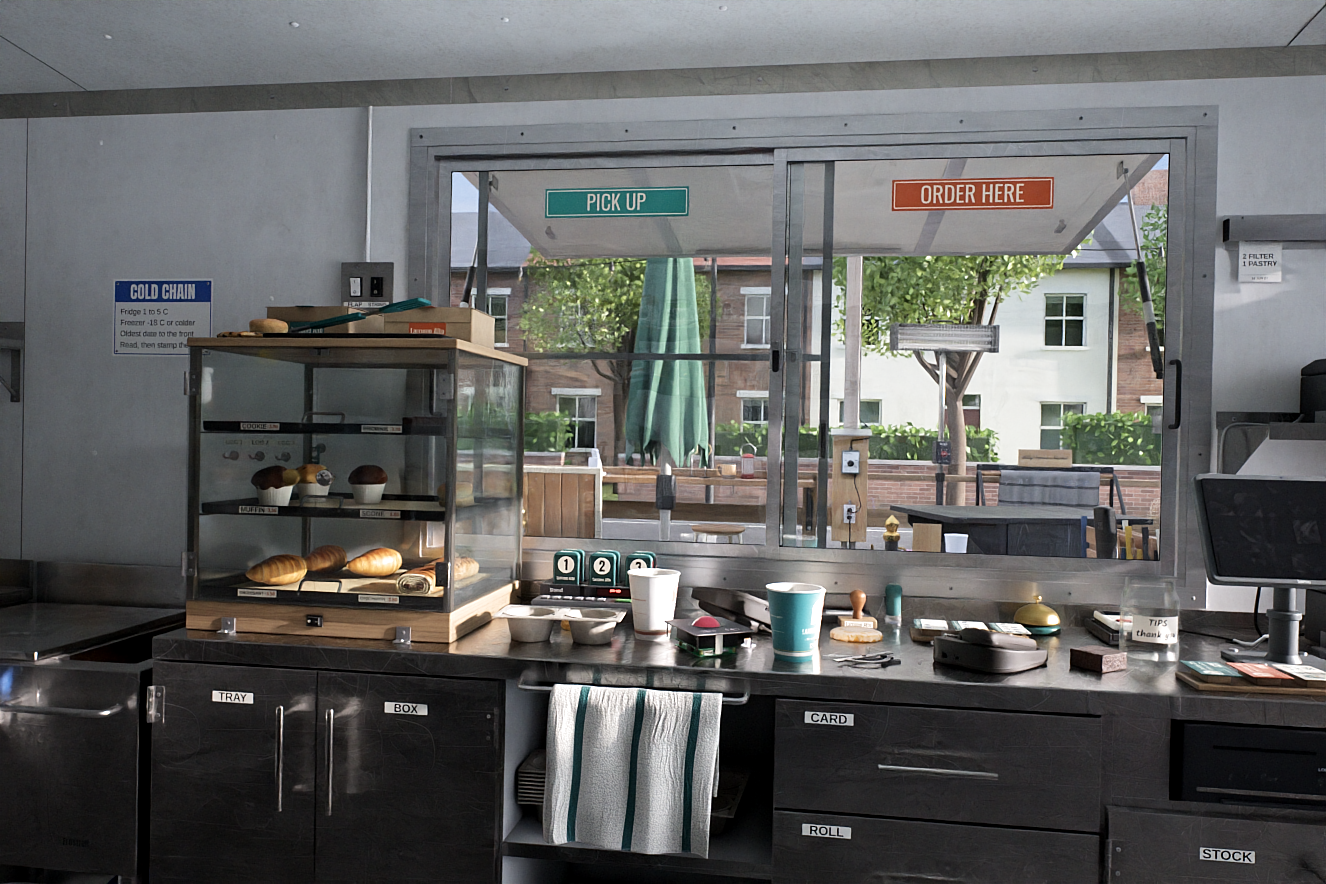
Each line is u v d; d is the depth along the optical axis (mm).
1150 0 1658
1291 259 1789
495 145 2017
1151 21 1723
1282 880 1334
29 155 2182
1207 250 1807
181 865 1585
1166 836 1357
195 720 1580
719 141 1946
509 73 2004
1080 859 1374
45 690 1627
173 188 2129
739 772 1743
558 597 1828
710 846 1535
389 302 2045
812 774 1430
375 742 1533
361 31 1857
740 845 1541
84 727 1616
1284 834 1334
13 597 2123
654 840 1416
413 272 2042
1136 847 1363
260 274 2099
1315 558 1496
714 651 1537
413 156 2041
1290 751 1330
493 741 1502
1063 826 1377
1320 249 1781
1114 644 1673
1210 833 1348
